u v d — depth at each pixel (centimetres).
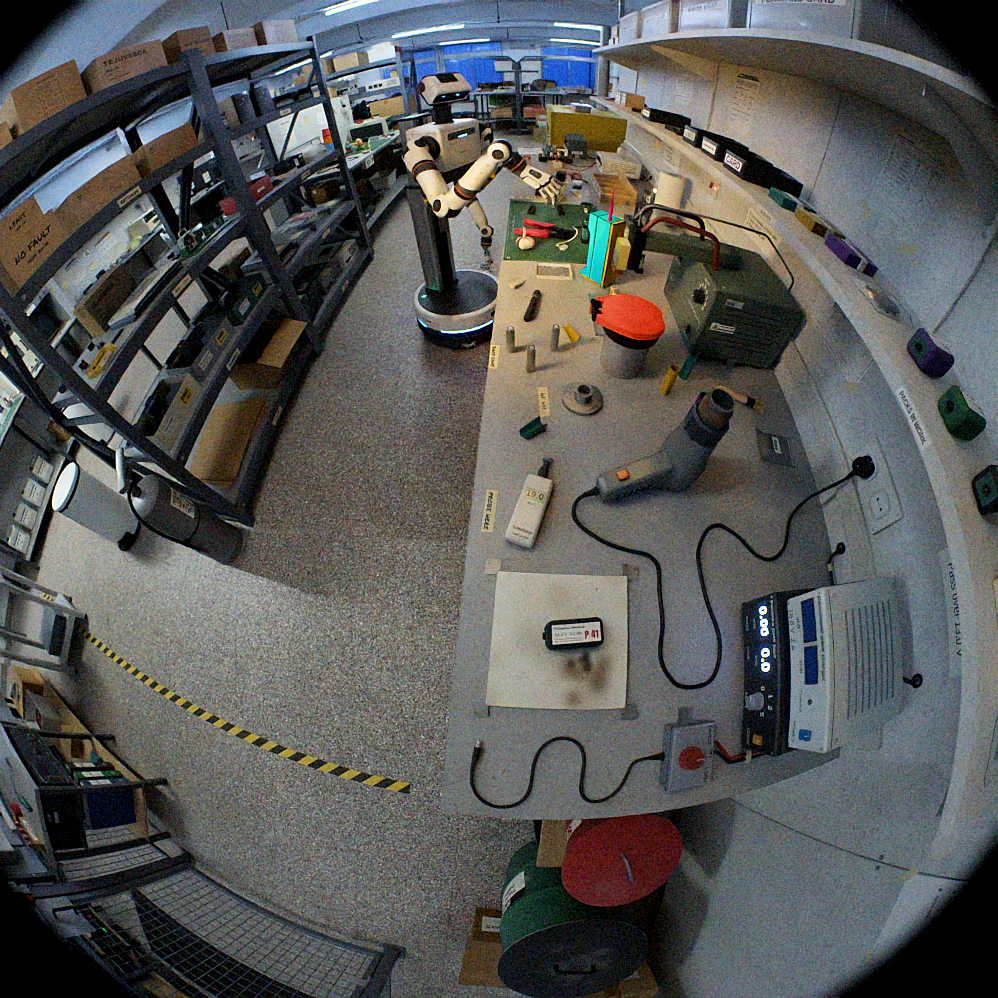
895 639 24.3
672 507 57.0
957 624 16.4
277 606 139.4
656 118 76.1
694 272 63.3
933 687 17.1
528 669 46.3
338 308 235.1
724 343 66.3
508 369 73.1
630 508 57.5
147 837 59.2
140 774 89.6
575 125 161.2
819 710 24.5
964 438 14.8
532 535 54.1
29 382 54.1
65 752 68.3
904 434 31.8
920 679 20.2
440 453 170.6
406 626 134.7
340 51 340.7
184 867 59.7
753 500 56.2
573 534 56.2
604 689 44.1
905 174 15.6
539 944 34.8
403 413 183.4
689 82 70.8
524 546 54.8
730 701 41.0
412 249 269.1
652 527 55.7
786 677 33.0
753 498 56.3
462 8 275.9
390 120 261.3
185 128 65.3
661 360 72.7
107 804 52.0
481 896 77.3
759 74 36.4
